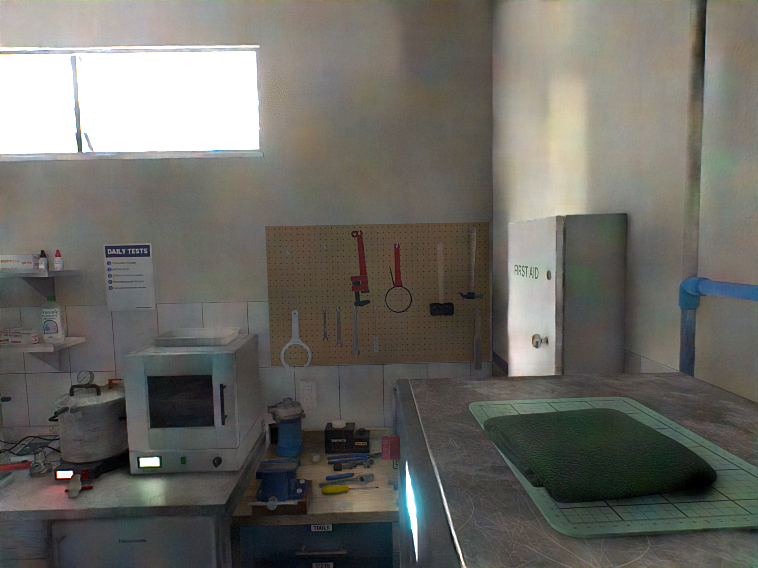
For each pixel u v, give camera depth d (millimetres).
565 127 1334
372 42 2080
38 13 2043
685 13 822
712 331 774
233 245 2140
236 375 1804
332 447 2055
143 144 3649
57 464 1918
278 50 2076
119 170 2104
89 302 2148
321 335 2155
